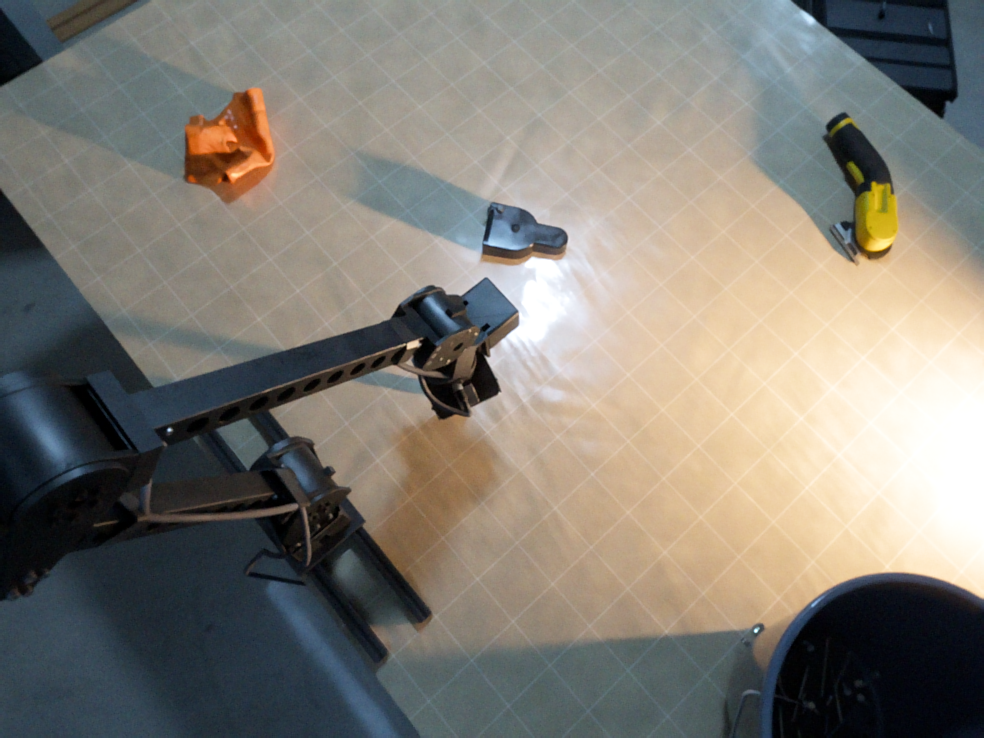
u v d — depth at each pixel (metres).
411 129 1.210
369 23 1.282
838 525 1.007
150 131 1.195
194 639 1.774
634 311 1.108
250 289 1.105
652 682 0.934
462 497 1.007
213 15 1.279
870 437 1.050
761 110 1.240
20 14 1.370
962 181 1.202
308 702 1.734
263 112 1.172
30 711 1.713
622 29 1.292
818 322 1.110
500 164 1.191
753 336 1.099
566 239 1.120
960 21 2.491
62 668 1.746
